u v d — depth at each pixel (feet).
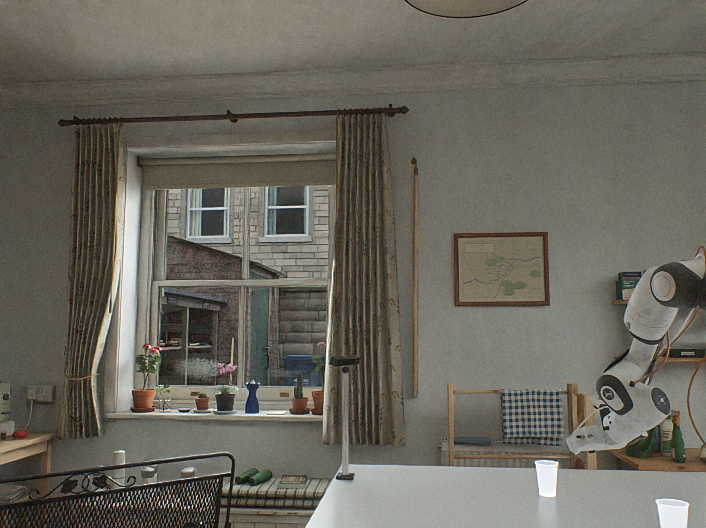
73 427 11.034
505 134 11.183
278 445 10.978
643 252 10.693
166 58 10.886
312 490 9.784
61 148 12.077
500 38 10.148
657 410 5.301
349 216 10.880
